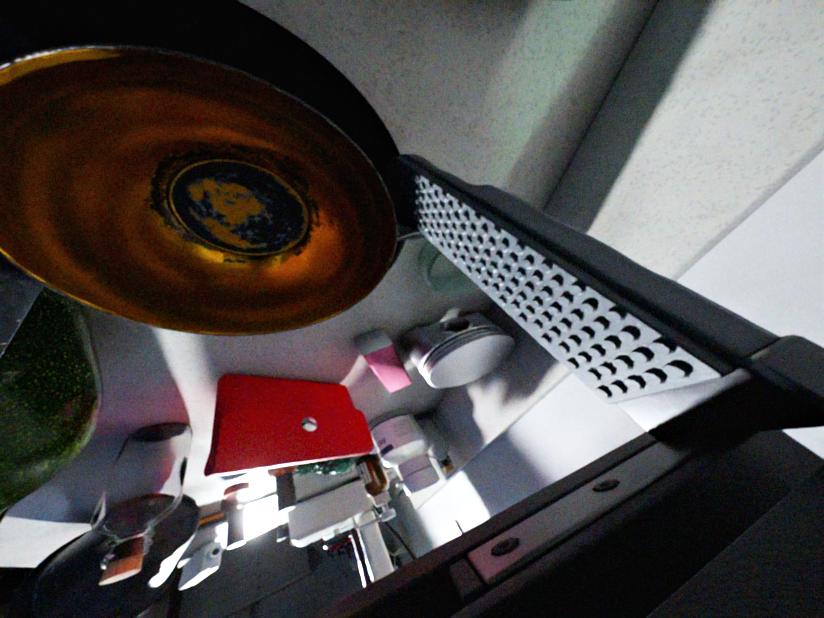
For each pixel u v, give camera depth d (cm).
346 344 21.8
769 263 12.1
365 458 43.6
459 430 37.3
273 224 11.9
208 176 9.8
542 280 5.4
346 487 52.6
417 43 10.2
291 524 46.4
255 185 10.6
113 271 8.7
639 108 13.6
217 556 44.8
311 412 19.4
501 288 6.8
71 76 5.4
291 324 11.3
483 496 38.7
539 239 5.5
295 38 7.3
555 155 16.4
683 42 11.9
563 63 12.7
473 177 15.3
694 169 12.4
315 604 248.3
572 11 11.4
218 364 17.9
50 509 22.3
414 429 34.5
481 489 38.7
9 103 5.2
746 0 10.3
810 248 11.1
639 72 13.4
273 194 11.0
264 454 15.0
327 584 260.8
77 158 7.2
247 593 232.7
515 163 15.7
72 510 23.6
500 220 6.1
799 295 11.6
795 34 9.5
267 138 9.0
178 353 16.1
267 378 19.8
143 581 22.3
